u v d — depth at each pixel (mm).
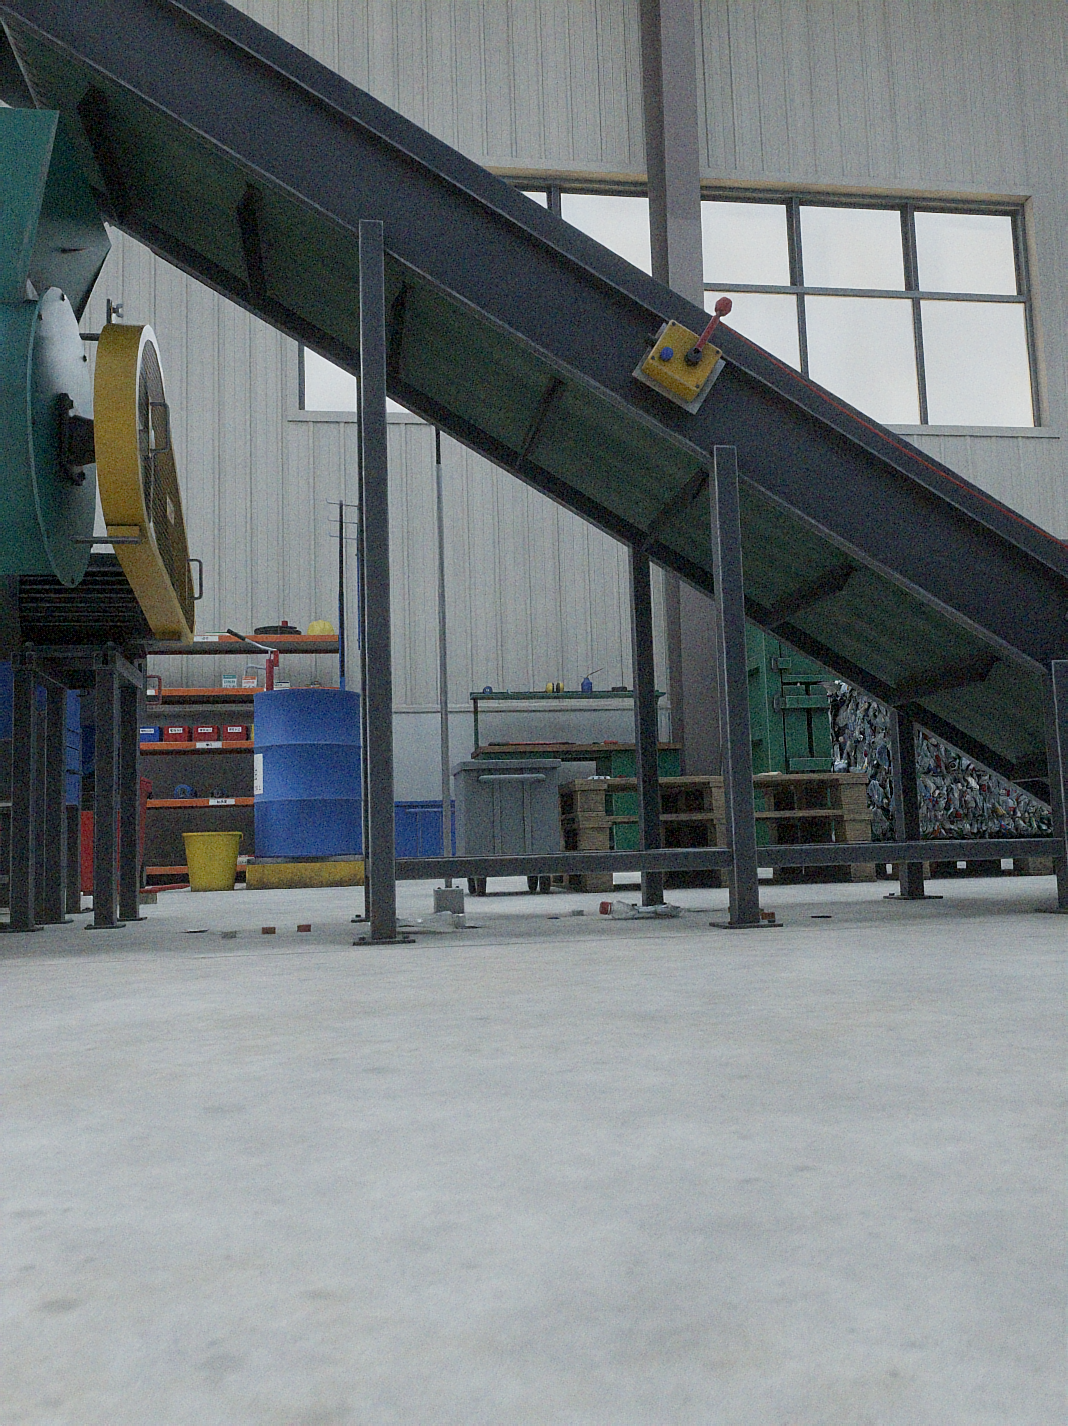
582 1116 822
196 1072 1037
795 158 9926
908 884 3413
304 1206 634
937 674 3116
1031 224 10214
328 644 8485
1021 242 10294
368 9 9506
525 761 4606
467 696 9020
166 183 2952
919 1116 790
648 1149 728
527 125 9601
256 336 9082
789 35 10043
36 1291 521
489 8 9663
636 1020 1257
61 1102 927
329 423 9093
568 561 9255
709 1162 694
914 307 10074
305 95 2627
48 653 3332
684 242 9116
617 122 9721
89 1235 596
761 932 2376
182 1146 773
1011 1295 481
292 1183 678
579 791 4589
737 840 2545
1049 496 9919
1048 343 10068
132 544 2810
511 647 9114
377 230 2573
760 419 2712
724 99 9888
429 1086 943
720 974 1660
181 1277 533
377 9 9518
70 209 2877
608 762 8485
